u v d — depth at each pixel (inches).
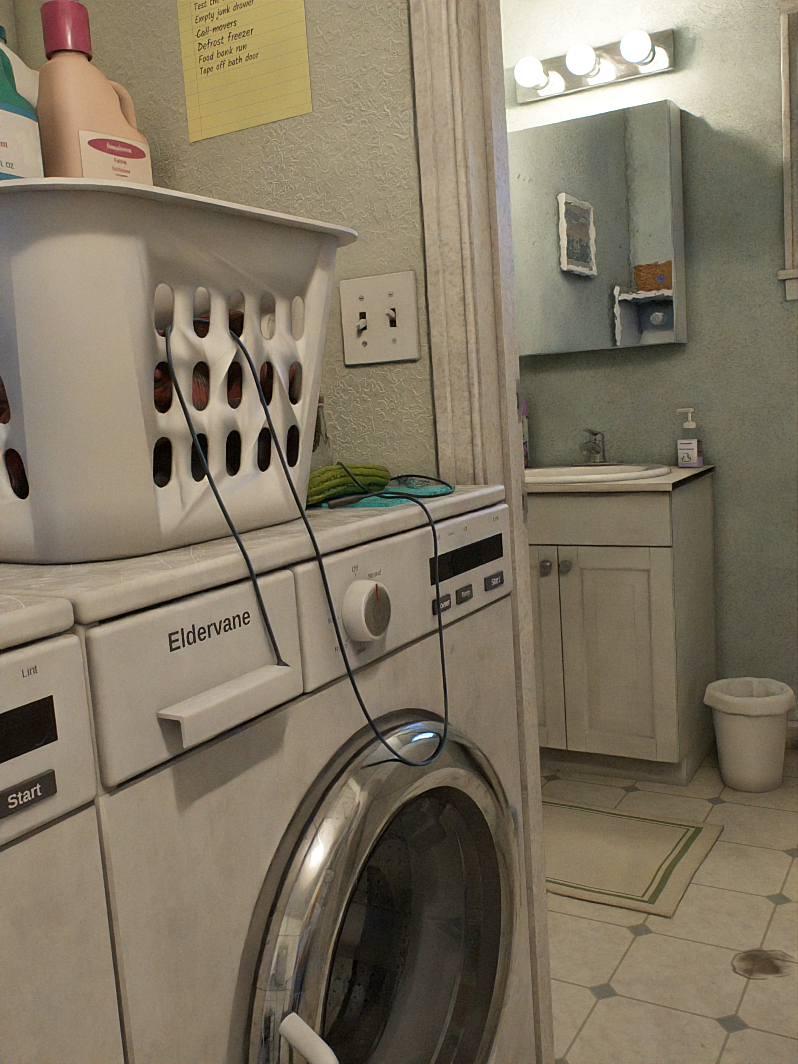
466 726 45.09
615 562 102.86
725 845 91.87
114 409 29.95
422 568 40.99
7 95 47.09
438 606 40.77
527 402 124.85
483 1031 43.14
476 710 45.98
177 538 32.85
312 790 35.19
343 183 51.74
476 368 49.33
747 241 109.13
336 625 34.80
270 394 37.65
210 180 56.00
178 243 30.85
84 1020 25.79
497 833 44.00
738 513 113.92
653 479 102.61
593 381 120.18
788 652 113.41
